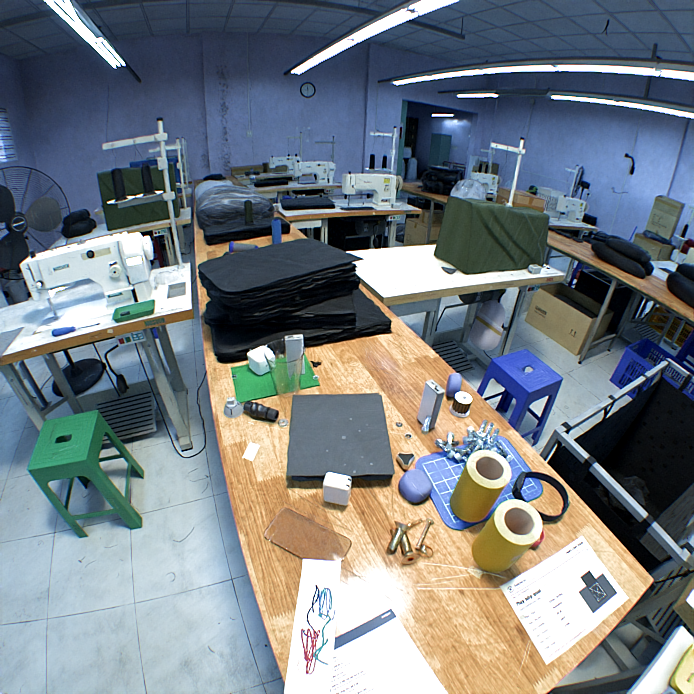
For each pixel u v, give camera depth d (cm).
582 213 328.6
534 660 36.3
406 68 552.2
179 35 374.4
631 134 407.1
